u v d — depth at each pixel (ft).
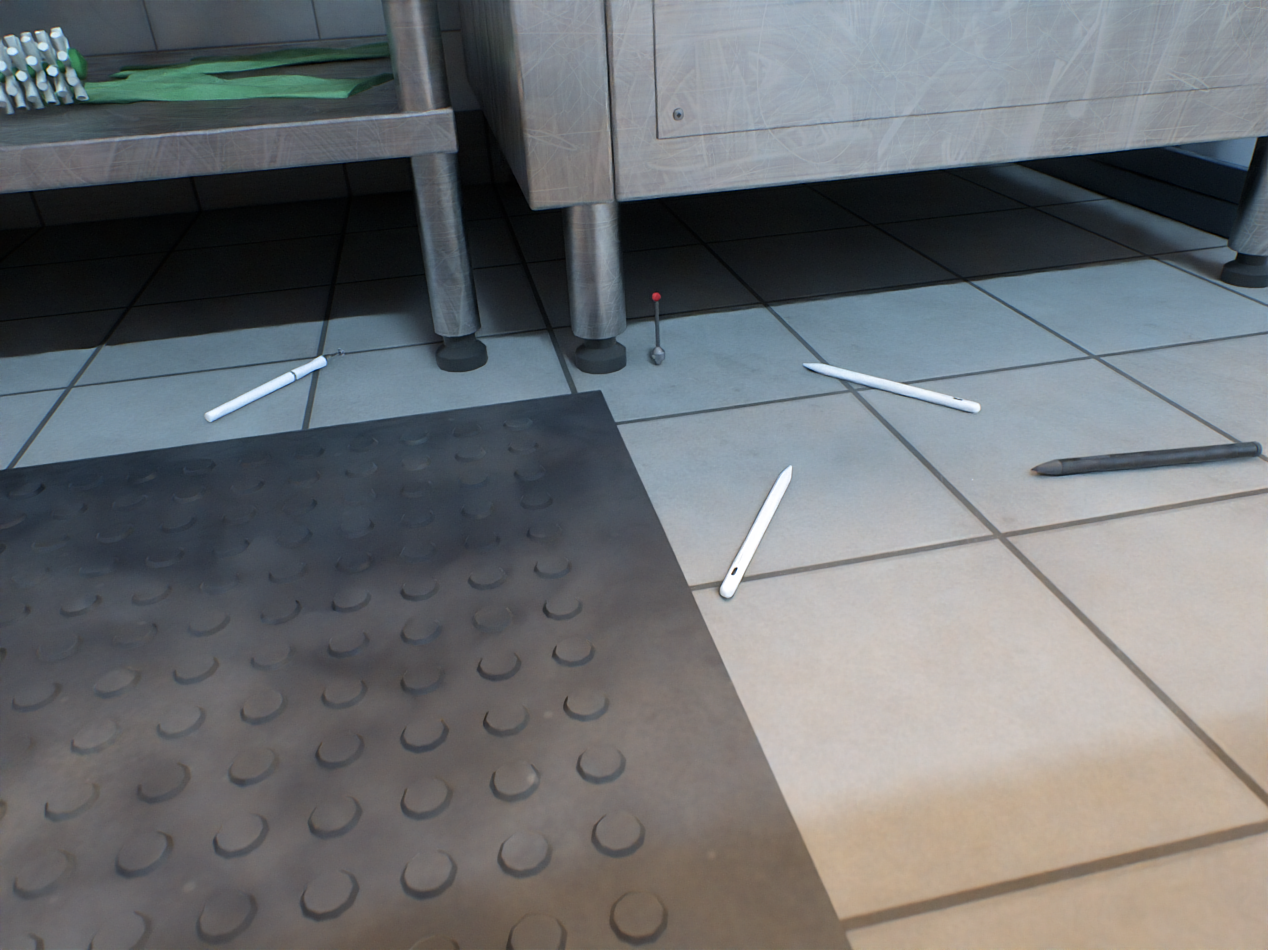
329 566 1.712
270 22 3.897
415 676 1.433
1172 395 2.168
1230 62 2.258
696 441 2.086
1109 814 1.179
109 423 2.313
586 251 2.261
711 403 2.248
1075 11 2.119
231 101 2.451
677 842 1.159
